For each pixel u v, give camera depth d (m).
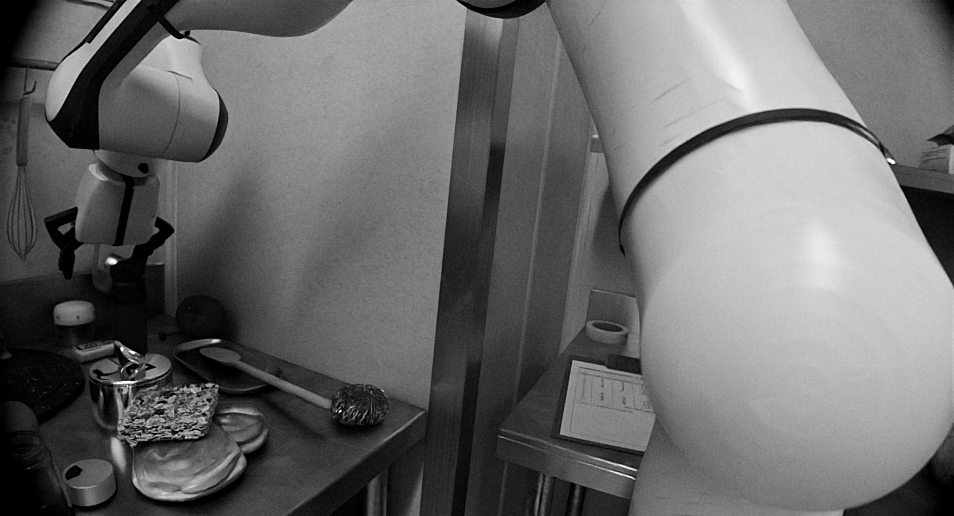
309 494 0.413
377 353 0.657
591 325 1.024
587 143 1.069
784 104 0.155
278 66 0.683
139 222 0.574
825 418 0.104
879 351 0.099
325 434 0.518
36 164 0.599
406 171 0.609
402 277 0.627
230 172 0.747
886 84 0.836
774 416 0.110
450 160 0.581
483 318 0.628
